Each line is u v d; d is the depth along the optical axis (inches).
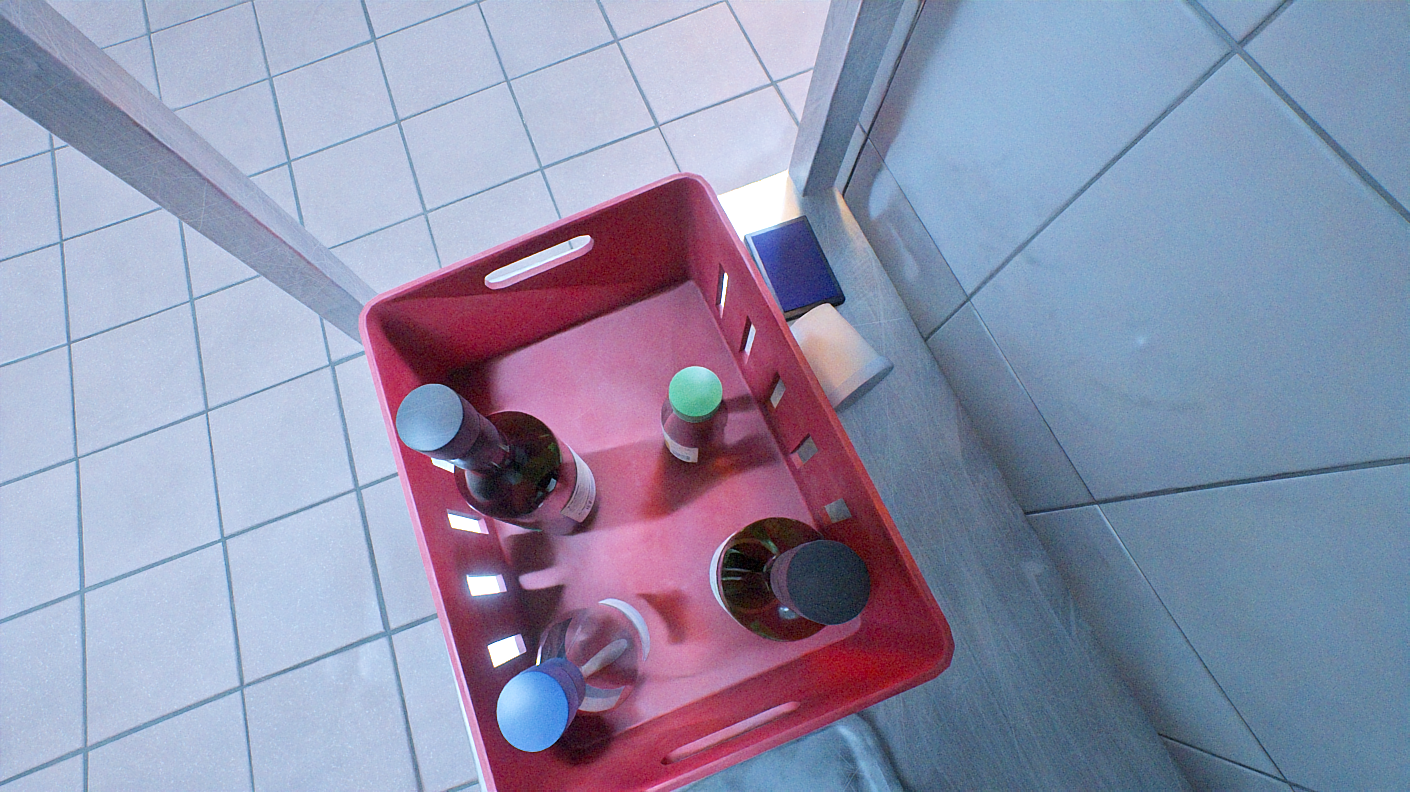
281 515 31.30
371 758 27.30
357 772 27.19
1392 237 9.84
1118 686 18.37
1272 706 15.10
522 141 36.77
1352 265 10.38
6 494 33.33
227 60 41.52
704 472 21.39
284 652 29.13
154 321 35.73
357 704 28.05
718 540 20.65
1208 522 14.64
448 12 40.81
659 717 19.11
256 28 42.17
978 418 22.37
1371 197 9.89
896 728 18.64
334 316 20.89
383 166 37.39
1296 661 14.03
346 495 31.22
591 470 21.86
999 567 19.68
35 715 29.56
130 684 29.50
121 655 29.98
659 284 23.37
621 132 36.25
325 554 30.38
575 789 15.04
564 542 21.19
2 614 31.30
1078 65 13.53
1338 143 10.02
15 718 29.63
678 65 37.26
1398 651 12.06
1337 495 11.89
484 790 19.36
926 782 18.14
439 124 37.88
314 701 28.30
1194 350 13.34
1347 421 11.27
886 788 17.86
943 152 18.81
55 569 31.73
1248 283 11.87
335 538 30.57
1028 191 16.10
